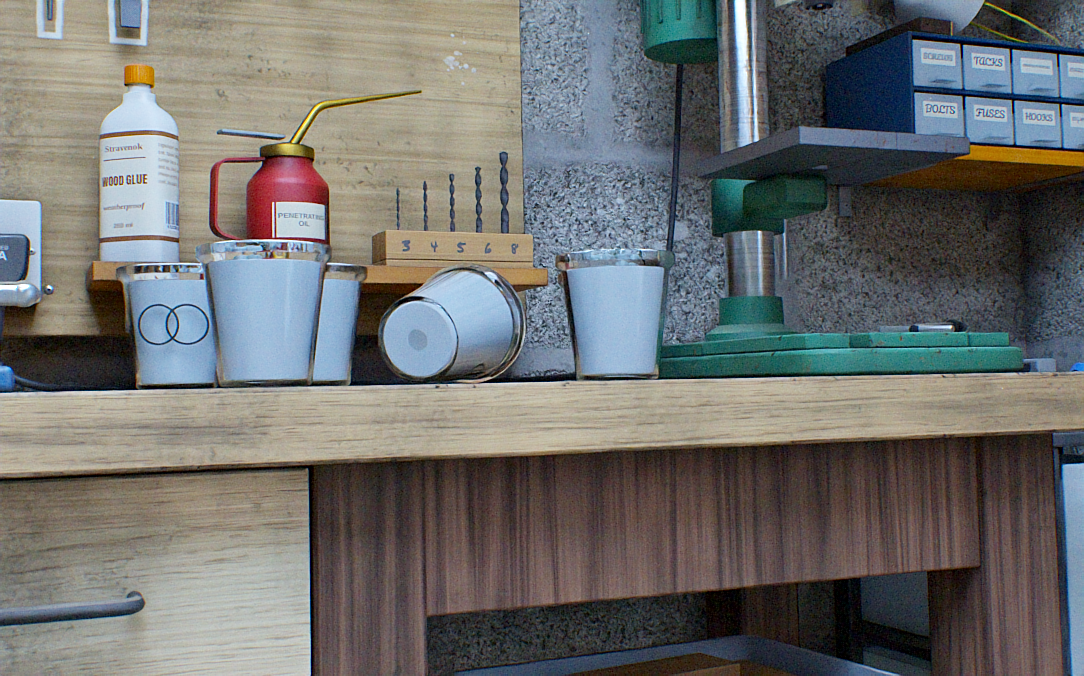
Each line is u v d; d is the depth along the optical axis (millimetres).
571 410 778
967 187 1525
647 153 1395
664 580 855
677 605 1374
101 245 1070
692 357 1083
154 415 687
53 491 711
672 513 860
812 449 905
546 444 771
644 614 1359
